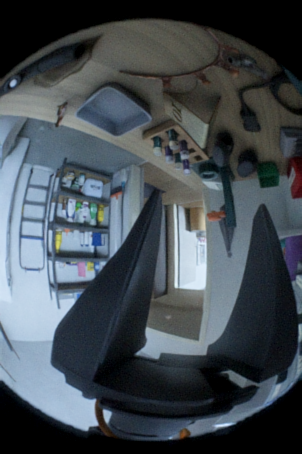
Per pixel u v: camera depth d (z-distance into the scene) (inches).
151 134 9.28
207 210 50.19
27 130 32.65
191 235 169.11
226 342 2.45
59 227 60.12
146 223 2.20
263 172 11.51
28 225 58.76
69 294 61.98
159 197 2.57
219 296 44.13
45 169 65.47
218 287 44.93
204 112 7.17
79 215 78.35
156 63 3.42
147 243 2.23
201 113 7.33
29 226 59.21
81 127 8.34
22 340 37.92
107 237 84.36
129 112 7.45
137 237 2.08
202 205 154.72
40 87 2.89
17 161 34.89
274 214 34.75
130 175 76.82
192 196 128.45
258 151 9.98
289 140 5.41
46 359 34.02
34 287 56.76
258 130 6.40
